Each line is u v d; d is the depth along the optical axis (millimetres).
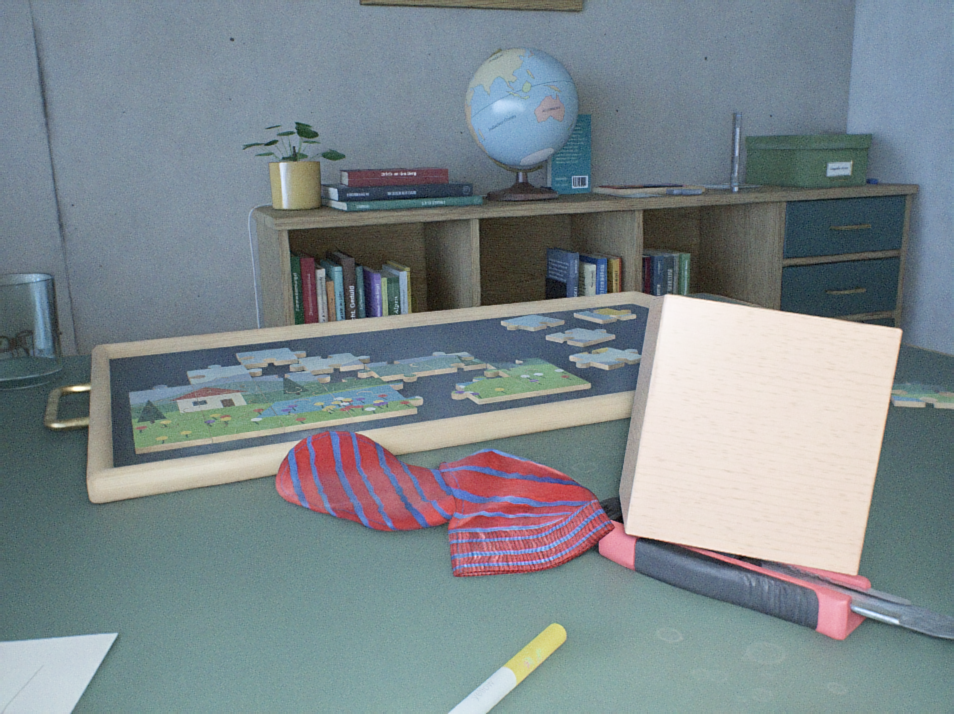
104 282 1923
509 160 1973
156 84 1877
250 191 1994
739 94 2408
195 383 715
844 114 2551
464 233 1883
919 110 2322
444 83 2103
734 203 2056
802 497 367
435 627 367
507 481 457
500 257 2231
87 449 593
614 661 340
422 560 426
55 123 1823
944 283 2308
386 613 379
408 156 2109
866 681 324
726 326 368
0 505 503
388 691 325
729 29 2353
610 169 2314
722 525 372
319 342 870
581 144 2169
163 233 1946
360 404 648
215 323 2028
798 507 368
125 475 503
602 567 415
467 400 665
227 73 1923
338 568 420
